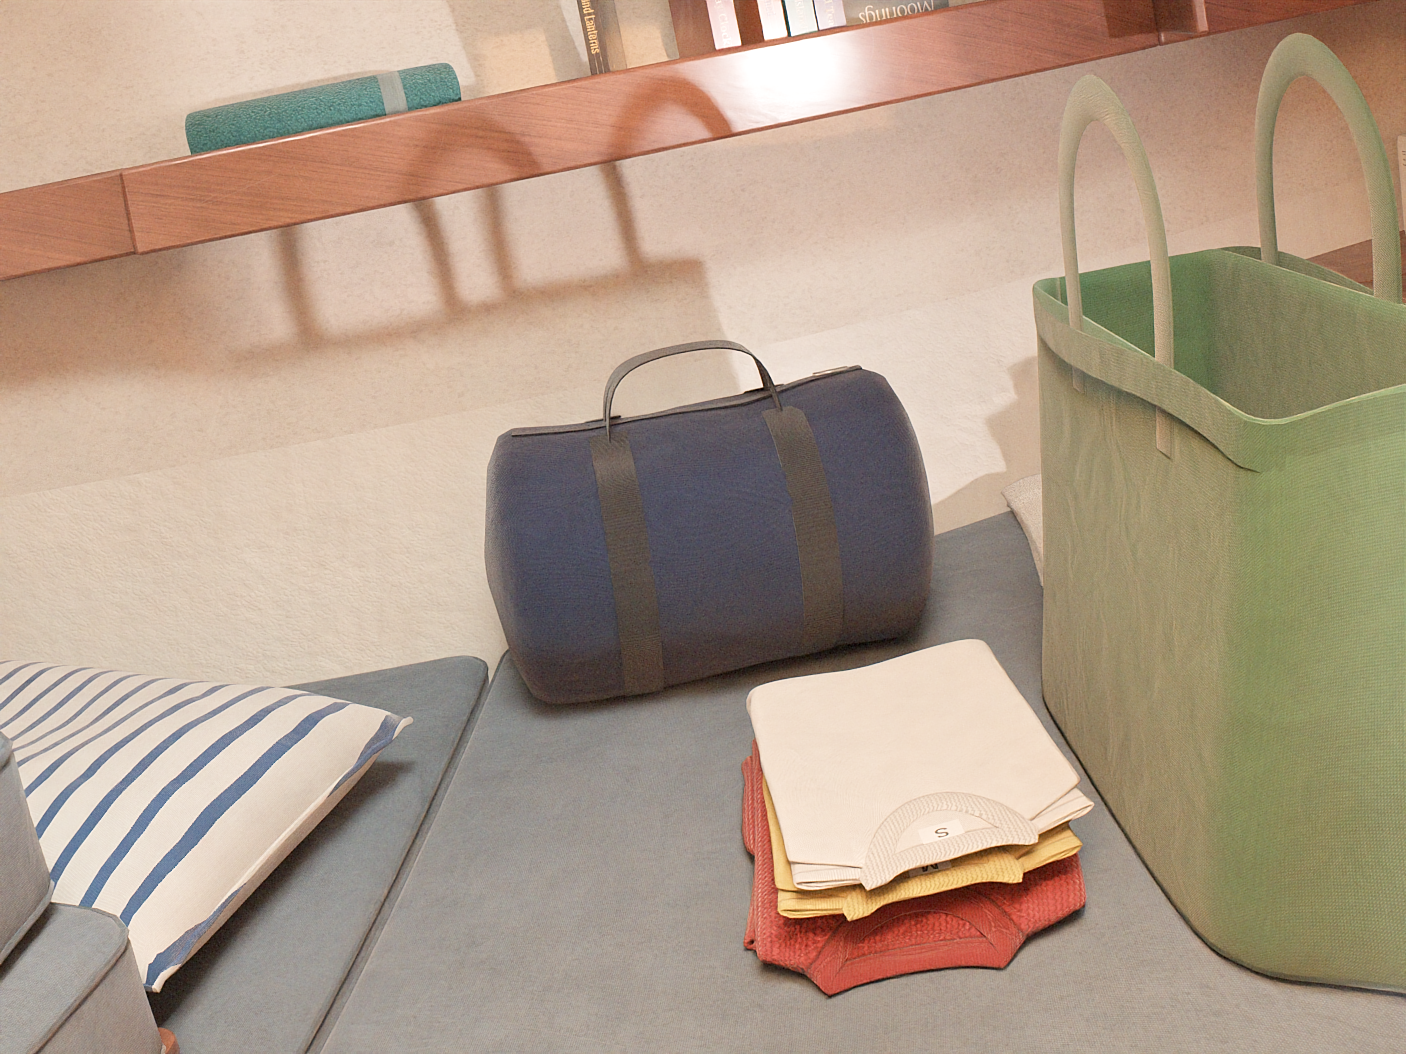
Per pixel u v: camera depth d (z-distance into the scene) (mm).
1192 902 452
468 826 823
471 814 837
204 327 1254
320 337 1245
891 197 1200
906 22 1036
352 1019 636
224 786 769
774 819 624
